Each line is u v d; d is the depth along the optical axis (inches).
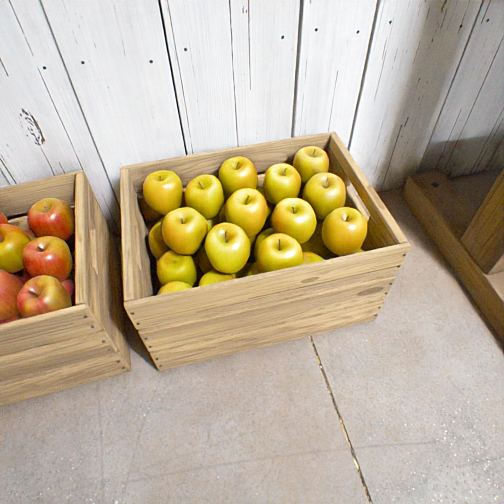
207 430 25.38
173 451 24.58
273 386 27.18
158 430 25.43
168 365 27.40
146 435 25.23
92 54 23.45
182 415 26.03
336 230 24.20
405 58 28.65
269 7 23.85
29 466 24.05
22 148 26.86
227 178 27.83
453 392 26.51
